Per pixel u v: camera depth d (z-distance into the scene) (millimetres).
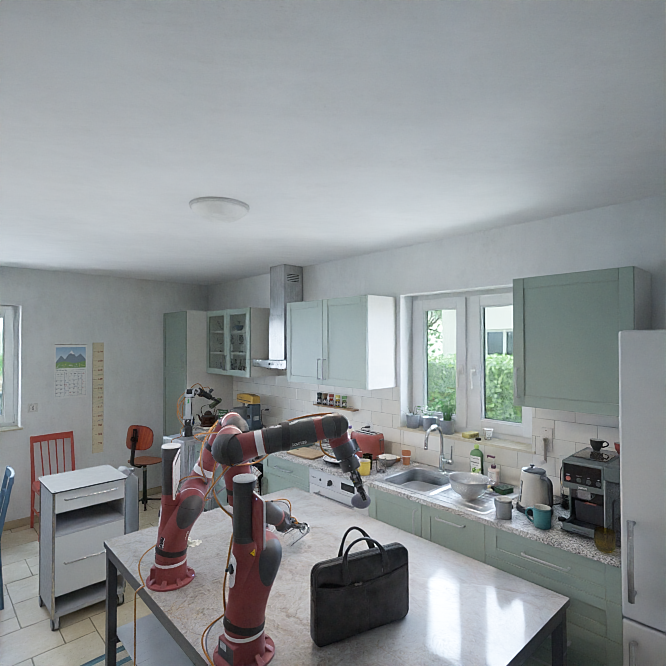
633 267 2003
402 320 3421
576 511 2152
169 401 5130
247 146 1644
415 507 2568
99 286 4797
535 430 2648
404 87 1265
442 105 1363
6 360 4337
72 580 2795
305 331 3712
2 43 1082
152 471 5172
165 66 1168
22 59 1142
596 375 2113
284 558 2178
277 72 1194
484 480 2562
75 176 1942
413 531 2532
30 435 4358
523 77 1221
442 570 2063
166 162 1790
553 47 1098
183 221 2666
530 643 1590
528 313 2350
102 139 1588
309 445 3744
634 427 1727
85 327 4700
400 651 1528
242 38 1061
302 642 1574
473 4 957
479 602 1812
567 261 2529
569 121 1467
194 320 4890
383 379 3320
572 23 1016
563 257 2545
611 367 2068
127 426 4984
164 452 1966
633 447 1730
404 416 3428
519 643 1569
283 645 1559
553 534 2050
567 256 2530
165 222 2688
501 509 2217
